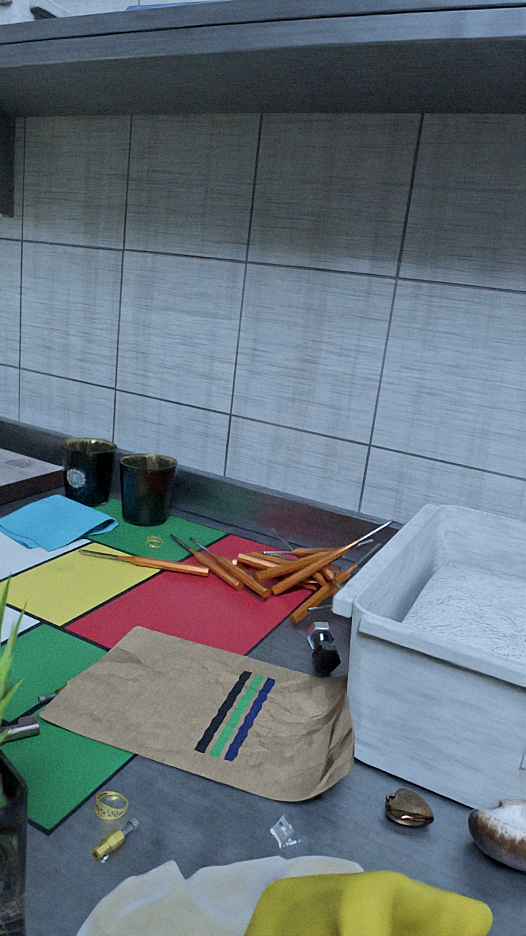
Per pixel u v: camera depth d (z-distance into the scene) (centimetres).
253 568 71.4
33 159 95.0
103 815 38.1
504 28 47.4
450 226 70.6
